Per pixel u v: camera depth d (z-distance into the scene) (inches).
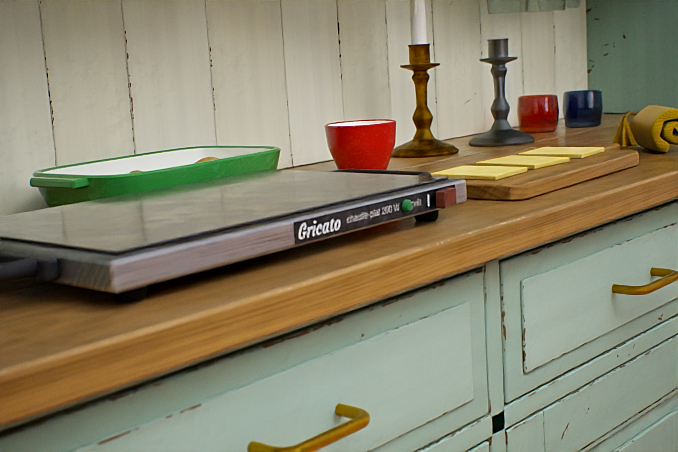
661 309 47.72
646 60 74.46
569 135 63.03
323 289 28.74
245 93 52.43
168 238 27.64
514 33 70.01
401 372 33.52
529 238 36.43
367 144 49.29
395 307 33.29
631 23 74.73
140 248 26.83
